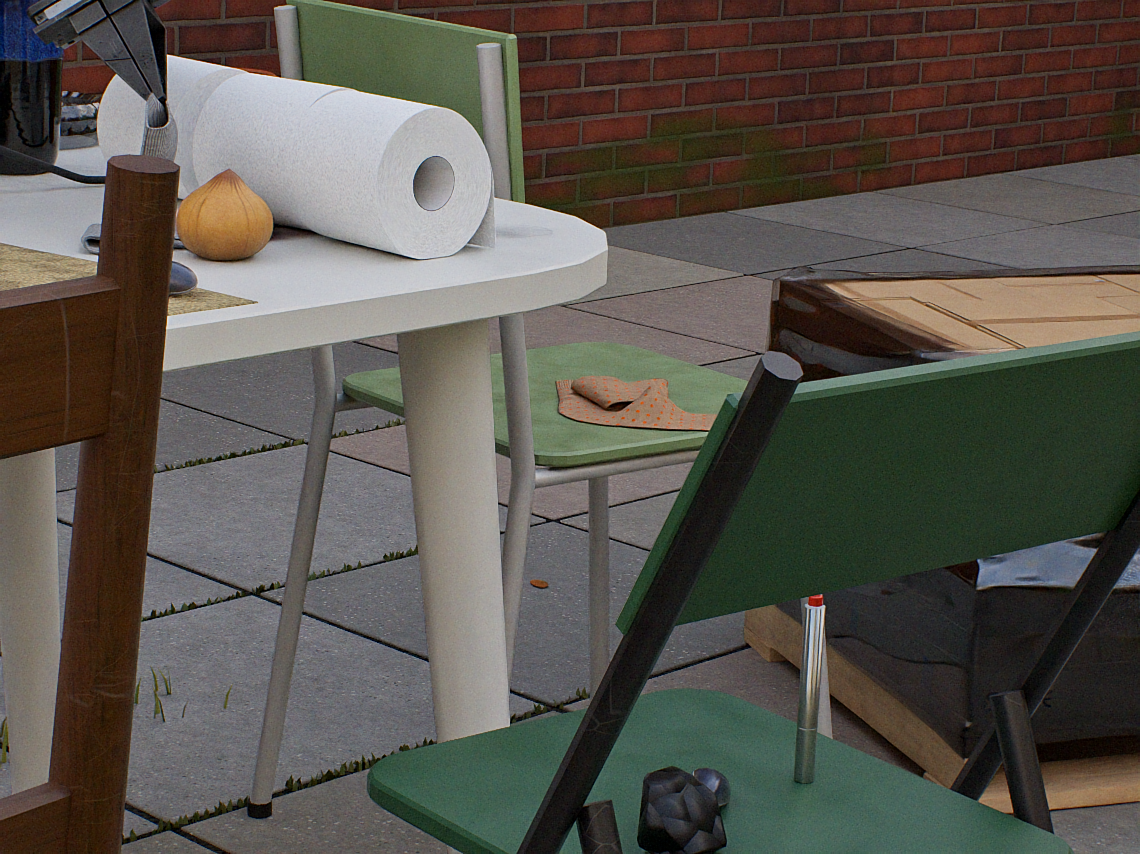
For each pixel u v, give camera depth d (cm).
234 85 203.1
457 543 206.3
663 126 634.7
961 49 712.4
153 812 277.2
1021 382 142.9
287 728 302.1
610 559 370.0
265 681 316.8
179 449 417.7
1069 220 663.3
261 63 544.6
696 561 134.2
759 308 542.4
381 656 327.1
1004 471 148.7
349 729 302.6
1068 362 144.2
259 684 315.7
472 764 171.4
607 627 300.2
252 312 173.5
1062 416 148.1
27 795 101.6
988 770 172.8
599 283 200.6
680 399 266.9
